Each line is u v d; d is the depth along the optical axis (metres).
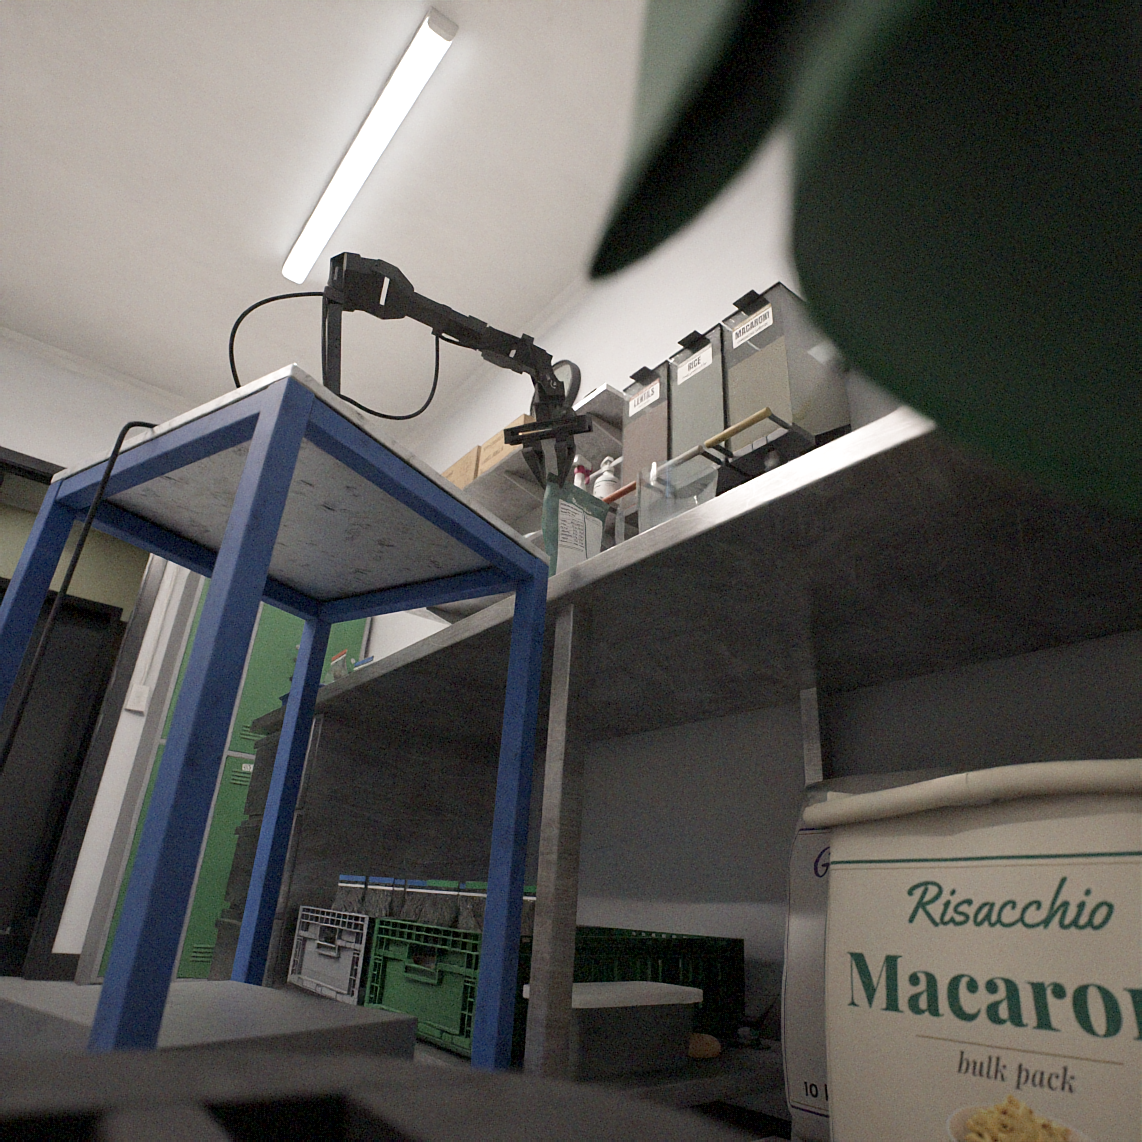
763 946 1.399
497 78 2.165
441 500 0.870
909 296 0.146
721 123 0.157
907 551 0.875
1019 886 0.590
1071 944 0.549
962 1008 0.591
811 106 0.102
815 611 1.062
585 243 2.720
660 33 0.175
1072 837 0.576
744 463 1.527
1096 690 1.086
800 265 0.120
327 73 2.169
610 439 2.217
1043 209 0.173
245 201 2.608
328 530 0.995
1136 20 0.216
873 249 0.147
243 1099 0.182
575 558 1.197
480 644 1.282
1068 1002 0.537
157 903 0.502
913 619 1.071
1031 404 0.144
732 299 2.124
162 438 0.793
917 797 0.668
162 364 3.479
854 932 0.687
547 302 3.005
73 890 2.863
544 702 1.627
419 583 1.139
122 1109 0.163
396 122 2.237
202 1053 0.221
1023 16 0.209
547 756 1.014
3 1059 0.191
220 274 2.937
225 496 0.922
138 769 2.951
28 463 3.215
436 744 2.029
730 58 0.163
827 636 1.154
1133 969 0.516
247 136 2.370
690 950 1.290
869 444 0.706
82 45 2.104
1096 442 0.143
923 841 0.672
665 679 1.415
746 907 1.458
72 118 2.322
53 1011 0.635
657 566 0.952
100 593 5.009
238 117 2.309
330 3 1.984
